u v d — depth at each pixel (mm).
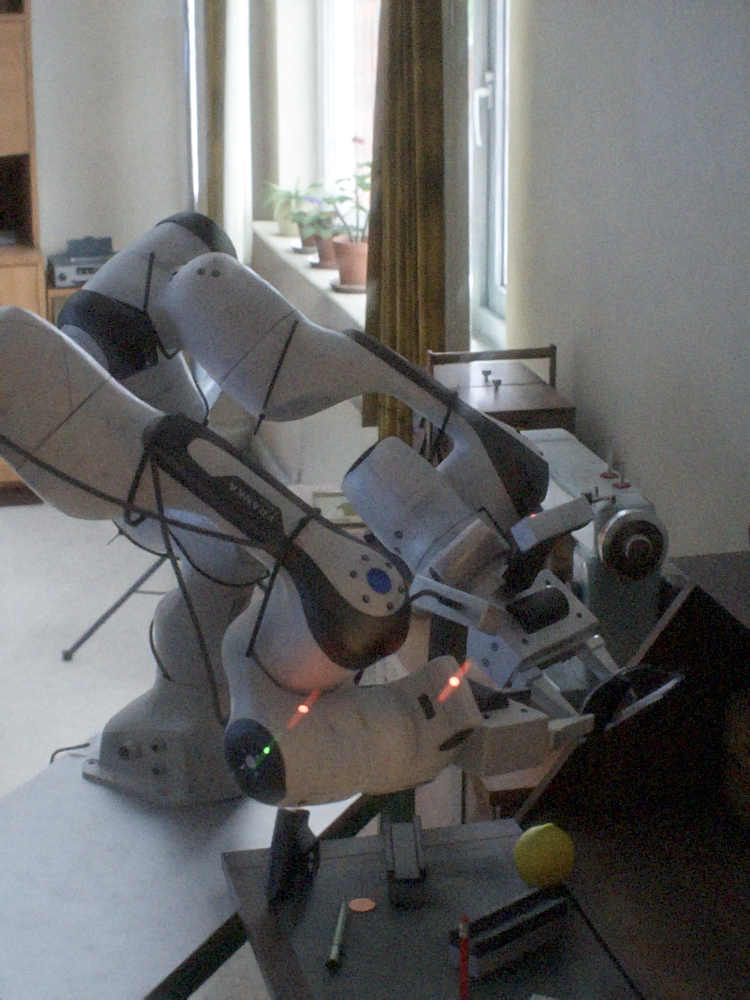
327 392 2039
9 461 1641
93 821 2360
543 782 2280
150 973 2030
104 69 6068
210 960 2112
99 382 1635
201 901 2175
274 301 2045
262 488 1615
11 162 6059
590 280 3287
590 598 2535
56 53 6021
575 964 1977
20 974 2026
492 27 4209
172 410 2245
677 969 1964
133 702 2465
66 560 5490
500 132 4241
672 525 3015
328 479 5119
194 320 2035
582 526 1903
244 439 6481
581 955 1994
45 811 2384
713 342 2810
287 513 1610
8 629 4995
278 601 1629
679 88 2854
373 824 3970
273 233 5651
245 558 2290
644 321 3064
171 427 1613
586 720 1803
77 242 6099
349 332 2057
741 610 2089
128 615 5086
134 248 2121
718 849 2207
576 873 2159
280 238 5575
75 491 1625
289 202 5545
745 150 2651
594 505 2525
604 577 2527
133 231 6227
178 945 2084
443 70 3477
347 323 5058
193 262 2052
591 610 2539
